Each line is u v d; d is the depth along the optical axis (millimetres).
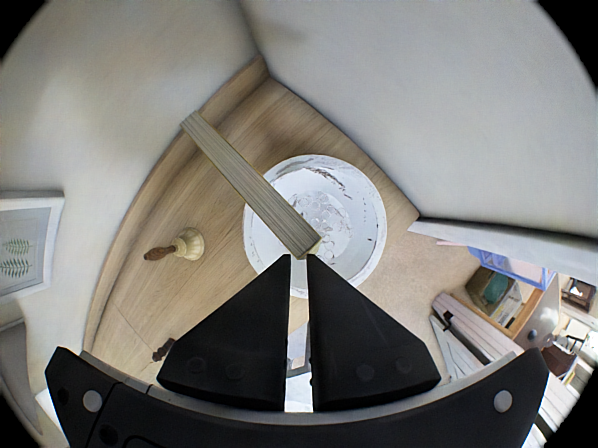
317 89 322
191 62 239
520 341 512
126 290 508
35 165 115
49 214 174
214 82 320
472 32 52
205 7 156
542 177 78
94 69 116
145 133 288
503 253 187
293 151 418
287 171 367
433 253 1249
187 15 151
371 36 132
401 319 1314
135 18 101
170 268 476
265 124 419
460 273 1232
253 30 250
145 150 320
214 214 449
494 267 685
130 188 357
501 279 1001
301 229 96
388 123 252
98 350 593
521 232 134
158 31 145
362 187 356
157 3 102
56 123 116
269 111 415
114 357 573
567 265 65
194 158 443
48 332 258
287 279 80
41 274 193
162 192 450
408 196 397
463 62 82
